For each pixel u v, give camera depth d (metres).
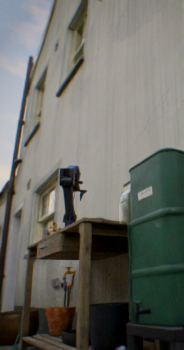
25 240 4.527
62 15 5.387
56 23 5.718
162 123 2.008
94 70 3.316
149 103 2.194
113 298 2.121
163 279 1.168
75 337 1.597
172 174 1.285
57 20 5.689
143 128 2.203
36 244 2.071
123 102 2.555
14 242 5.526
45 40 6.379
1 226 6.729
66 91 4.108
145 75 2.320
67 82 4.094
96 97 3.104
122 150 2.415
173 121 1.908
